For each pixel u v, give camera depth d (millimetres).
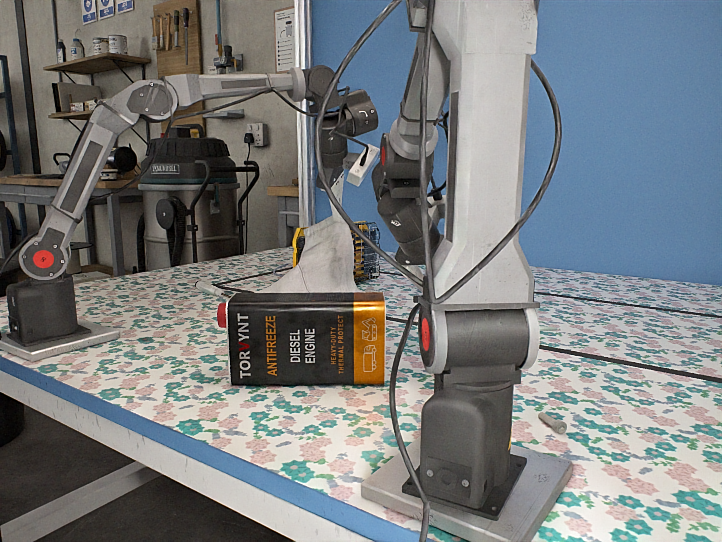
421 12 454
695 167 1249
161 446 616
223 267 1494
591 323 962
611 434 567
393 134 639
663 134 1275
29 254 796
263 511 531
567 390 677
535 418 603
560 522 428
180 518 1581
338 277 1173
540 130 1431
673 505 449
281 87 921
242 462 522
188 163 2532
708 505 448
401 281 1310
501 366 435
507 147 397
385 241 1758
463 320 421
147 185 2567
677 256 1297
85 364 769
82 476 1796
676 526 423
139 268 2996
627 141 1320
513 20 378
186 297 1156
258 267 1493
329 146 982
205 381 707
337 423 592
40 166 4890
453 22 389
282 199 2238
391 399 430
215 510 1618
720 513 438
